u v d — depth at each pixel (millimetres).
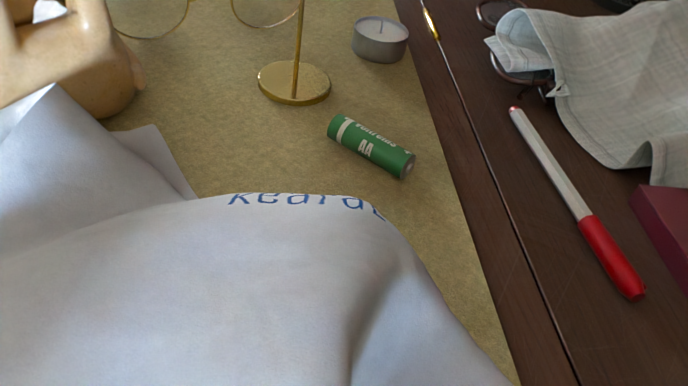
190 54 340
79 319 140
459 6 468
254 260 157
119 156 225
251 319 137
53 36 242
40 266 154
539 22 360
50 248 164
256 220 171
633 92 367
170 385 129
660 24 372
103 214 212
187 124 289
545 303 242
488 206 282
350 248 165
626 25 378
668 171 311
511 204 286
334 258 157
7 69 231
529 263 258
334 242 165
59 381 129
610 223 286
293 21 394
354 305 143
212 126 291
